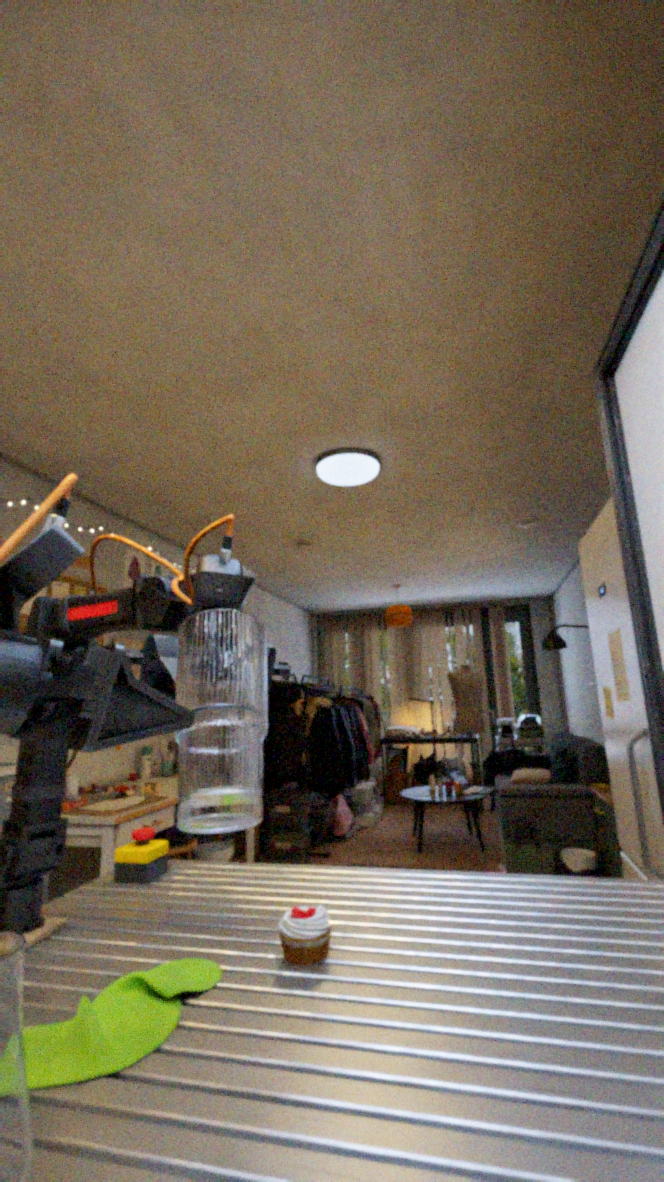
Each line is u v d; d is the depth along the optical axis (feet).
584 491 10.475
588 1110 1.278
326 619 23.919
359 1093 1.337
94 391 6.649
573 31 3.187
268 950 2.126
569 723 20.074
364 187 4.115
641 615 2.981
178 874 3.120
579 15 3.112
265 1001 1.763
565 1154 1.141
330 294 5.187
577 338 5.948
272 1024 1.636
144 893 2.821
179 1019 1.677
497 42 3.228
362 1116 1.288
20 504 8.536
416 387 6.786
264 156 3.857
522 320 5.633
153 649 1.595
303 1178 1.104
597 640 5.904
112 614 2.193
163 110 3.538
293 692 15.945
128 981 1.839
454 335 5.833
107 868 6.887
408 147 3.827
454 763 20.498
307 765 13.465
